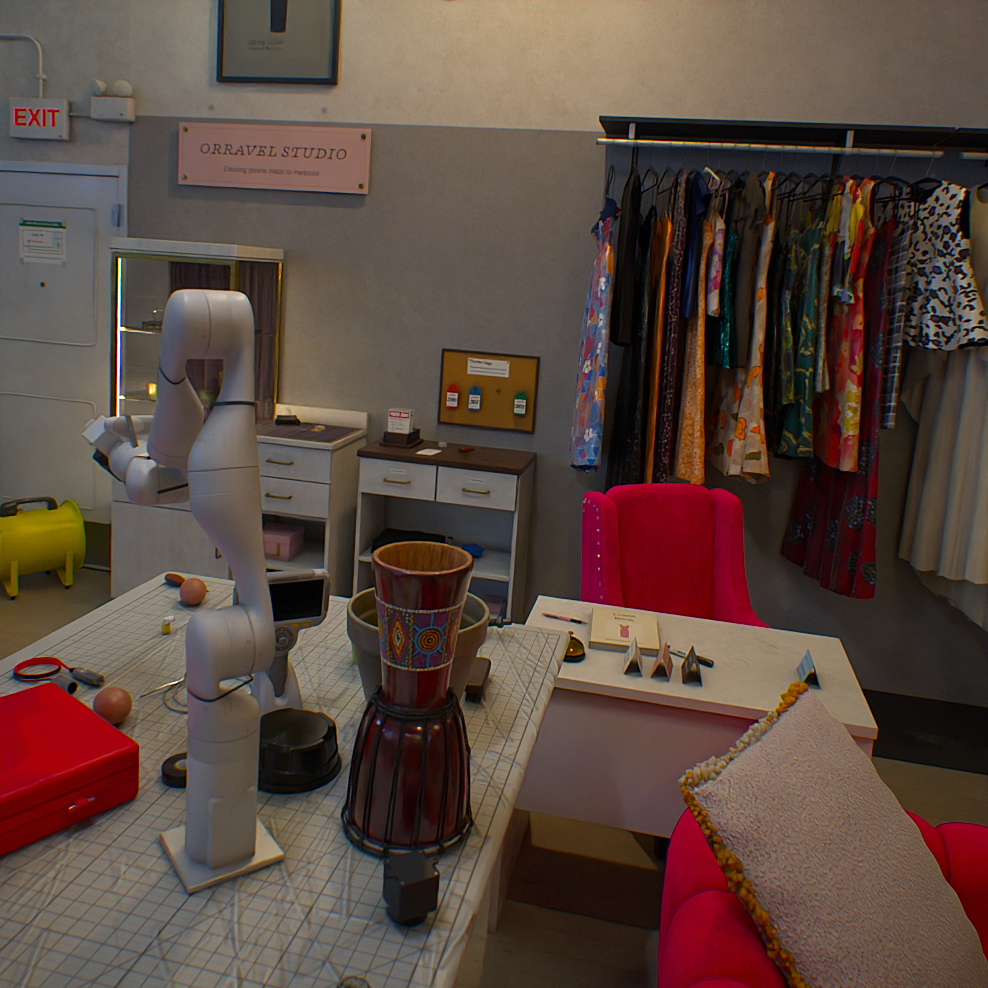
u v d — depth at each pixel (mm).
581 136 3980
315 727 1402
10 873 1120
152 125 4417
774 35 3761
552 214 4049
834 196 3530
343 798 1330
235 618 1134
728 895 1601
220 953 1016
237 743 1135
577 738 2250
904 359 3803
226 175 4333
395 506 4363
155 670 1694
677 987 1463
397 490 3944
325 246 4299
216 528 1138
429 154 4137
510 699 1680
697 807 1528
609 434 4113
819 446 3584
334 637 1903
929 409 3679
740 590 3177
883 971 1471
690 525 3210
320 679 1706
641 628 2510
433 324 4230
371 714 1228
